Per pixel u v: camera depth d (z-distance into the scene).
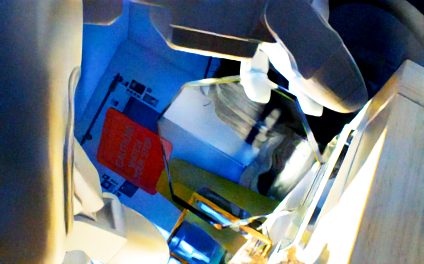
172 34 0.083
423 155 0.235
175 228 0.393
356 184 0.234
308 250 0.254
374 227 0.195
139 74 3.399
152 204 3.338
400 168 0.223
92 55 3.111
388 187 0.213
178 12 0.078
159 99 3.378
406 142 0.238
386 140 0.235
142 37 3.408
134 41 3.495
